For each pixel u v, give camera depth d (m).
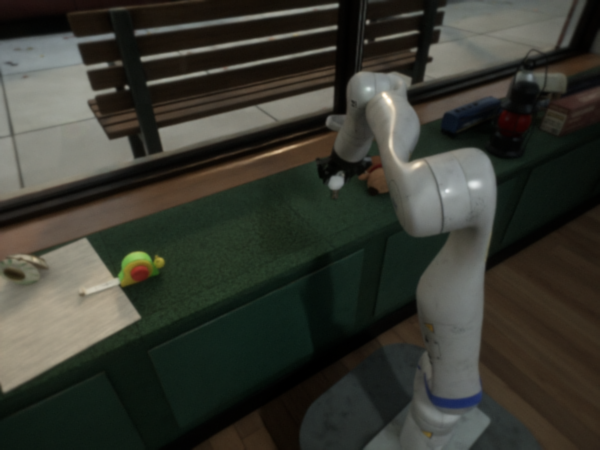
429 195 0.430
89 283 0.939
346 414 0.974
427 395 0.715
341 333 1.334
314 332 1.232
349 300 1.245
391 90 0.642
